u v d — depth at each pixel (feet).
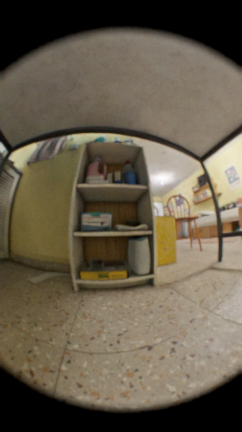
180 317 0.502
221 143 1.028
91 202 2.104
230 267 0.971
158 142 1.605
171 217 2.584
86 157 1.822
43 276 1.280
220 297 0.485
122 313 0.723
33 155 1.754
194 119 0.834
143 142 6.718
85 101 0.658
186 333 0.277
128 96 0.659
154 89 0.464
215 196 1.673
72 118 0.938
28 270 1.298
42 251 1.737
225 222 4.477
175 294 0.944
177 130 1.257
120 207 2.205
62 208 2.018
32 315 0.316
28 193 1.851
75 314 0.608
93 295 1.075
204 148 1.496
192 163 8.485
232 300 0.310
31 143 0.988
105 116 1.060
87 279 1.198
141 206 1.997
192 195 11.111
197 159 1.865
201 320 0.341
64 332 0.313
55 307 0.614
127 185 1.559
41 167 2.040
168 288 1.151
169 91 0.432
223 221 4.666
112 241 2.048
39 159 1.811
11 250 1.444
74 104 0.654
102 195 1.829
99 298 1.014
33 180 1.933
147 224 1.712
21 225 1.679
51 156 1.917
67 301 0.807
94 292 1.163
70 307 0.705
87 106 0.772
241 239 2.416
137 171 2.158
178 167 9.769
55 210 1.974
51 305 0.620
